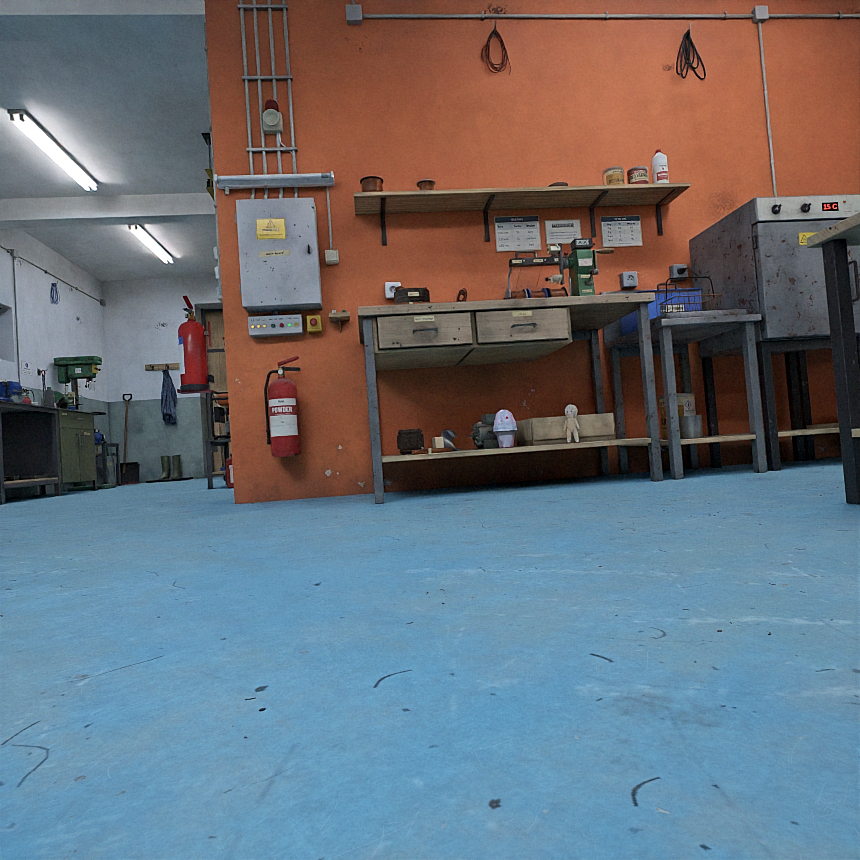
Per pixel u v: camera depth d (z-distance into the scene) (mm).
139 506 3464
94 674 673
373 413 2552
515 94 3350
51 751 495
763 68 3480
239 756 464
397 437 2930
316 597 960
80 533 2202
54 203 5885
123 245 7293
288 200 3056
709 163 3443
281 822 376
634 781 393
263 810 391
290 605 921
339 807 388
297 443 3022
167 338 8655
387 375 3217
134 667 687
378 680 597
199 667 672
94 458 6592
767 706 484
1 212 5834
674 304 3044
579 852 330
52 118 4576
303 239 3055
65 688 636
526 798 383
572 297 2626
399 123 3280
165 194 5990
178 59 4010
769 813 352
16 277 6450
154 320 8648
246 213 3034
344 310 3157
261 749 473
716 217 3434
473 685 568
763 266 2755
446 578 1030
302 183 3154
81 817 397
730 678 542
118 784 435
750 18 3505
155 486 6590
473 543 1369
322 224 3217
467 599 882
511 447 2778
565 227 3339
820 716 461
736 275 2934
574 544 1265
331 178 3140
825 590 797
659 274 3387
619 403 3271
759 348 2816
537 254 3324
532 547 1265
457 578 1024
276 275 3035
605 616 752
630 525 1467
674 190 3193
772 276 2757
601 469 3261
